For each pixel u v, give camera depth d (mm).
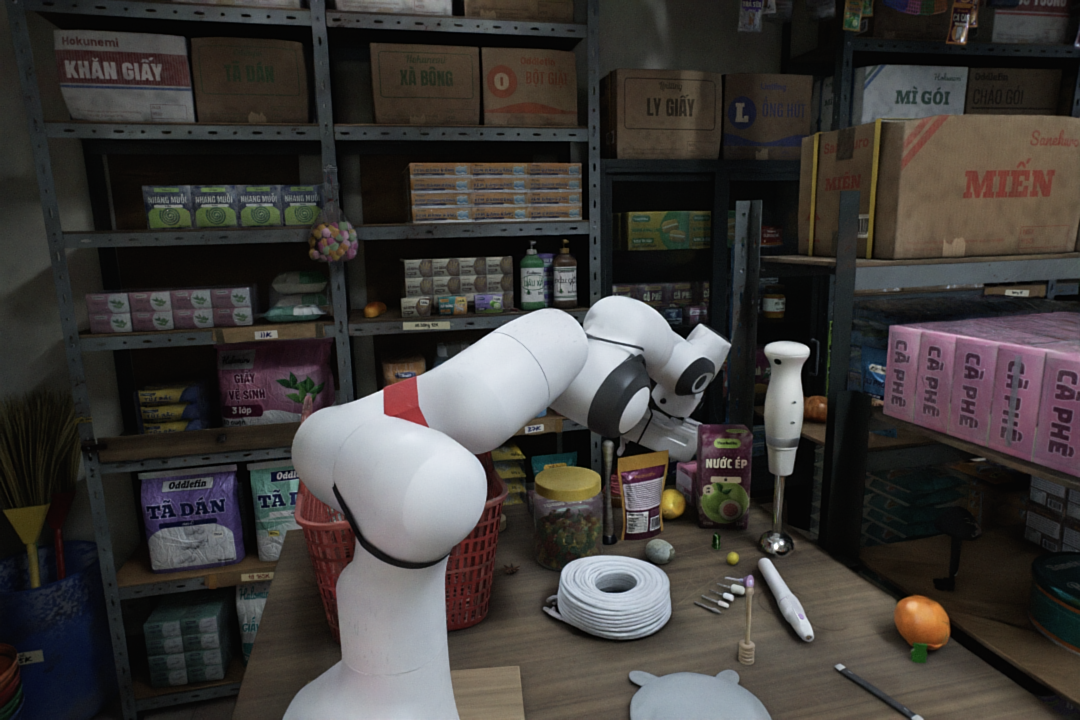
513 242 2502
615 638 916
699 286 2545
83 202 2148
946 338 959
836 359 1131
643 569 1013
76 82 1791
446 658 684
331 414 671
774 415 1104
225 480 2134
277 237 1960
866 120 2389
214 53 1855
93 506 1970
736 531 1250
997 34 2449
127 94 1822
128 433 2212
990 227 1185
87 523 2325
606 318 893
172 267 2242
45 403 2136
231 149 2215
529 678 851
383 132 2080
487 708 780
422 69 1990
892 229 1149
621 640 926
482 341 733
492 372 689
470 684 822
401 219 2391
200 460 2021
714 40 2548
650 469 1224
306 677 862
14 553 2287
